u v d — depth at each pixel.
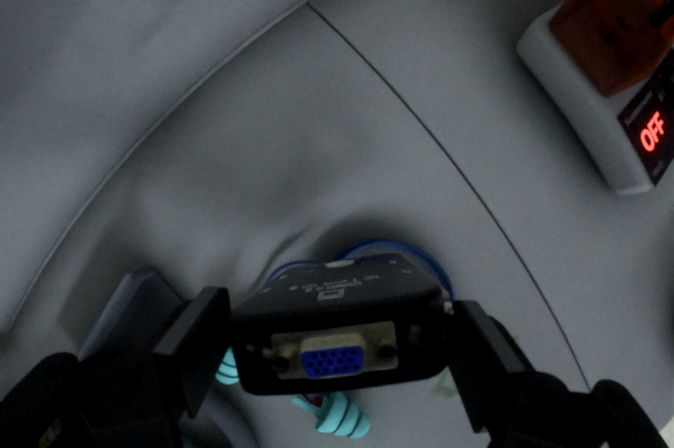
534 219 0.184
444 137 0.191
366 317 0.074
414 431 0.200
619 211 0.172
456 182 0.191
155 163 0.220
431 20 0.188
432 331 0.074
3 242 0.174
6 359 0.269
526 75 0.180
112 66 0.145
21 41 0.084
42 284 0.246
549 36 0.134
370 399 0.203
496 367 0.064
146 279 0.218
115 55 0.140
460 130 0.189
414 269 0.105
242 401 0.217
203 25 0.166
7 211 0.158
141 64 0.160
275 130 0.206
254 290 0.212
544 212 0.182
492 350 0.069
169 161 0.218
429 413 0.198
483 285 0.190
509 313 0.188
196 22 0.160
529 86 0.180
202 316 0.079
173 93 0.204
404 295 0.075
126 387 0.051
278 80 0.204
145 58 0.158
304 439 0.211
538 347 0.185
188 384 0.069
